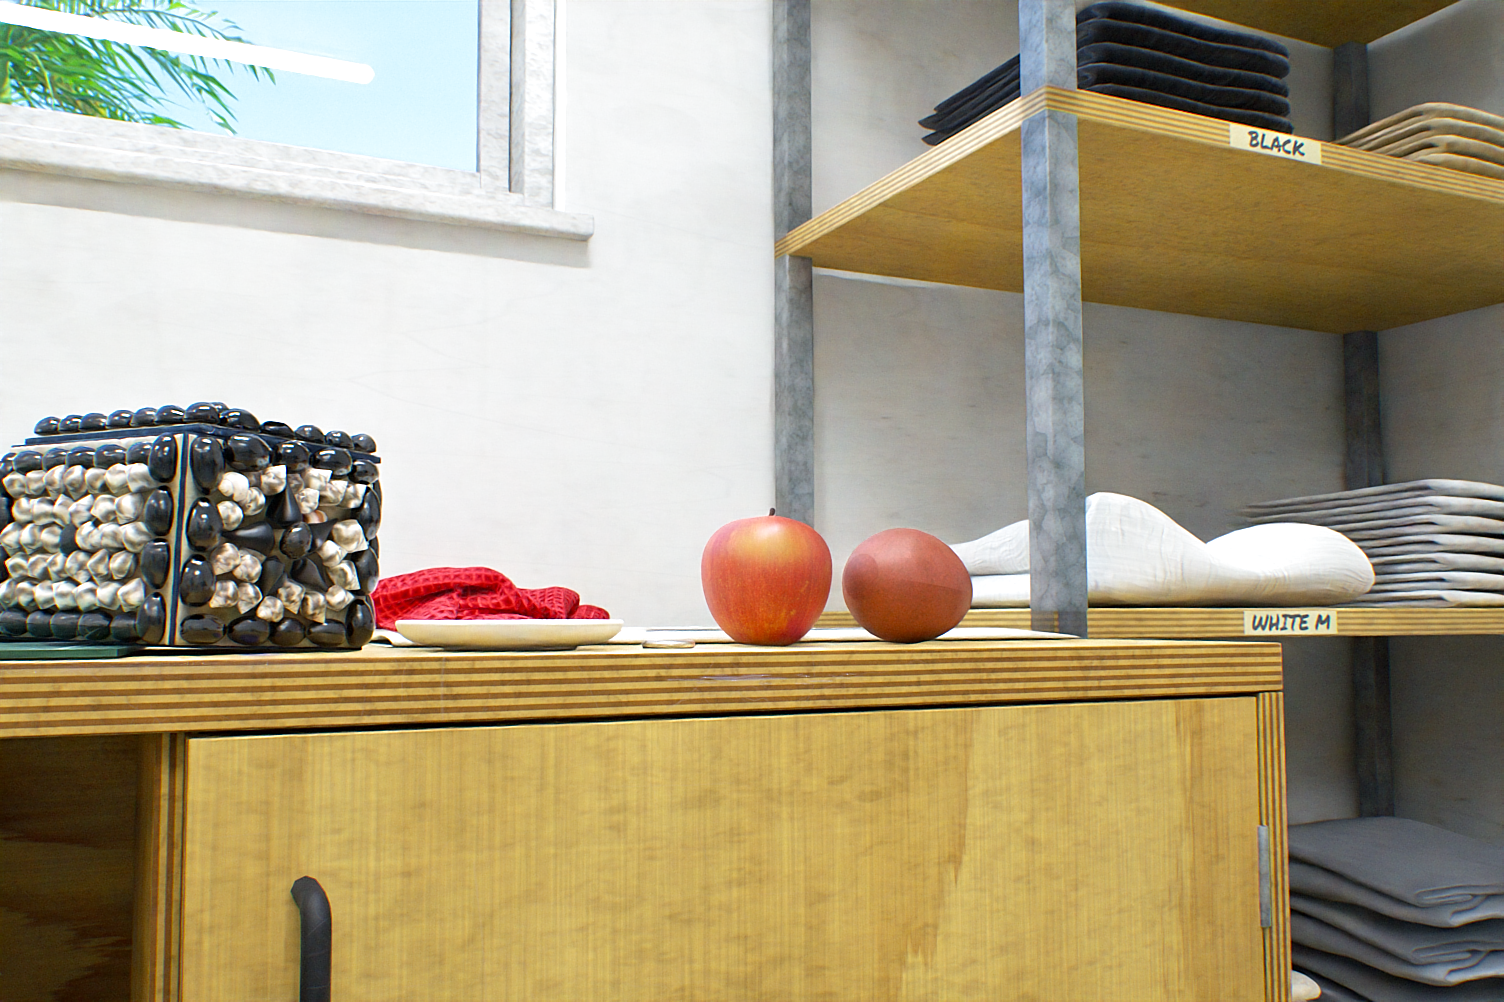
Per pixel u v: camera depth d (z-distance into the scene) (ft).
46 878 3.305
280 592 1.731
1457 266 4.477
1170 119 3.260
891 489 4.600
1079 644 2.138
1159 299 4.928
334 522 1.814
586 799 1.674
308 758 1.531
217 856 1.483
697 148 4.356
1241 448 5.335
